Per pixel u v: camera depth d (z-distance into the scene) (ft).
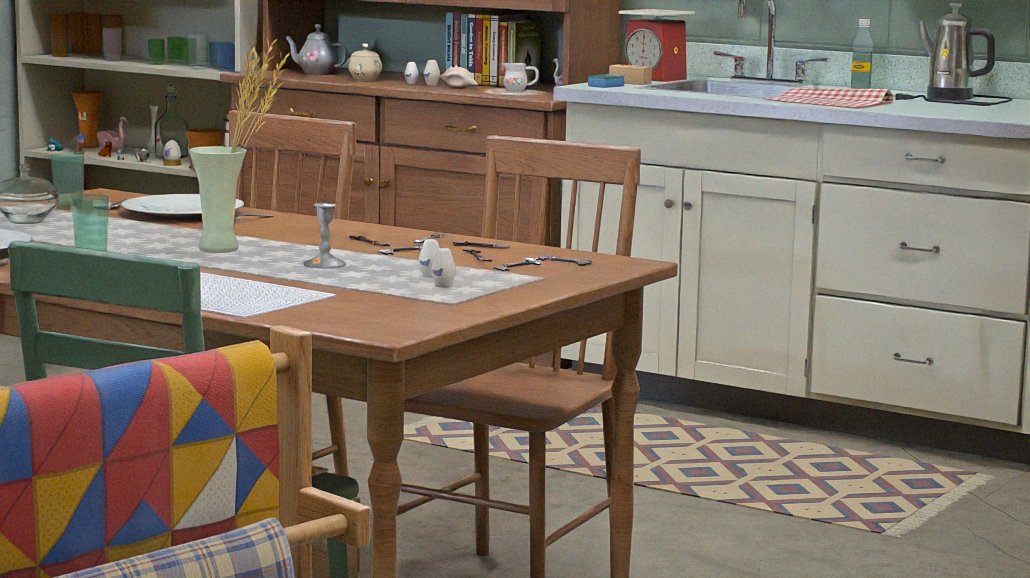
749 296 18.437
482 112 20.204
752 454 17.604
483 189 20.373
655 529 15.535
